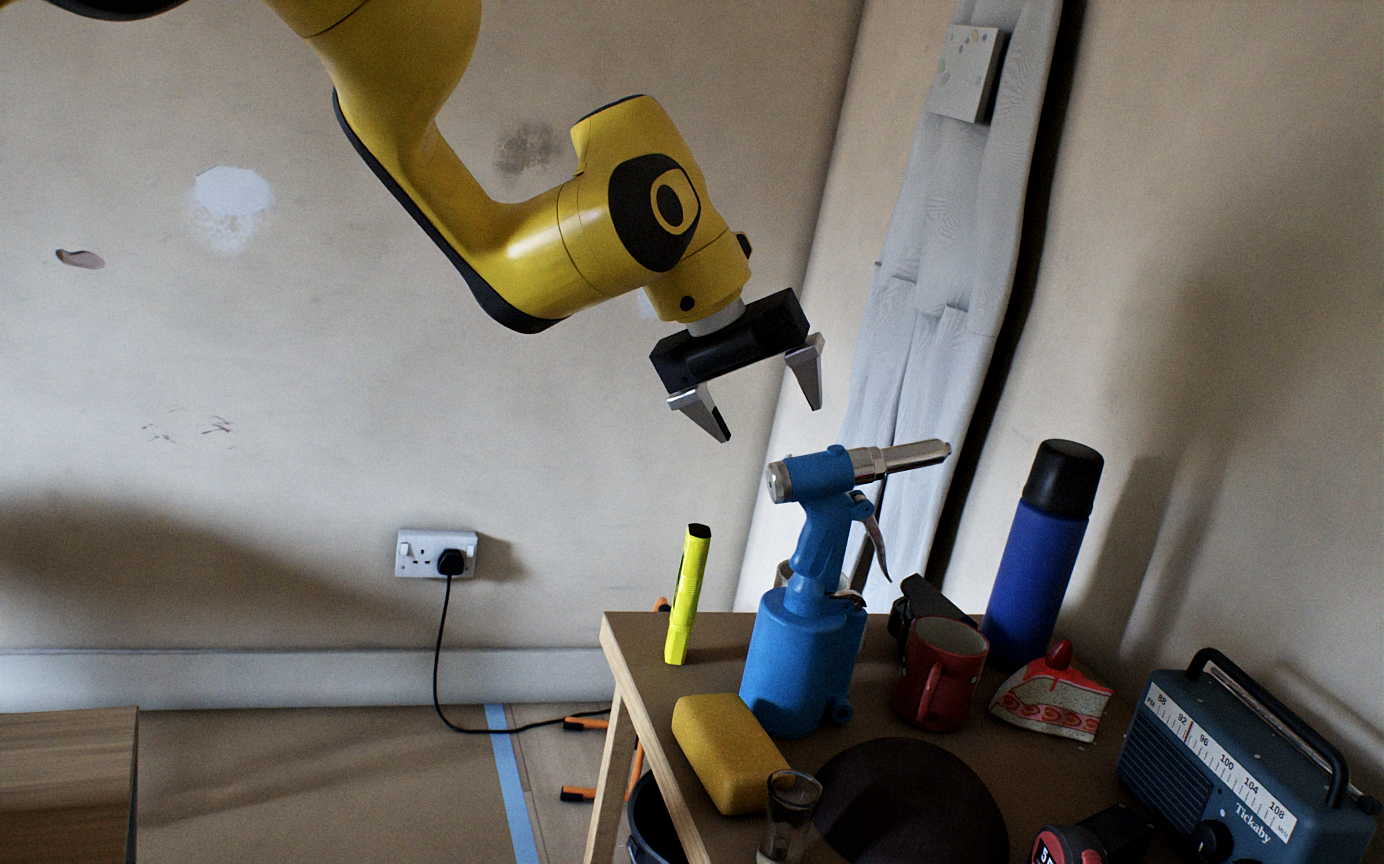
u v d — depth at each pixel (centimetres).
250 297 189.6
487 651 227.1
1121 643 128.6
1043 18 139.8
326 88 180.7
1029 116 141.9
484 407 208.7
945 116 154.0
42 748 86.8
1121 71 134.5
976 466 158.3
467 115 188.3
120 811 82.0
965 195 151.5
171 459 196.1
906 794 92.4
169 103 175.3
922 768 96.3
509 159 193.0
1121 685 128.2
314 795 196.9
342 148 184.8
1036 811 101.9
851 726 109.7
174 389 191.8
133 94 173.4
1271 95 113.0
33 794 82.1
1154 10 129.7
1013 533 122.7
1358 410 101.5
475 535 215.9
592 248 80.8
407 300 197.2
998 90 144.5
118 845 78.9
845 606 105.3
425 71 67.9
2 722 88.8
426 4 65.3
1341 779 87.1
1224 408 116.3
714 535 233.4
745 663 117.4
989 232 145.4
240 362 193.2
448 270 197.2
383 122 72.2
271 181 183.7
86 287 181.9
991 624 125.4
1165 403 124.3
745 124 202.3
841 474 98.9
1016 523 122.3
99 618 203.3
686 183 85.4
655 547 230.5
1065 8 145.4
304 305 192.6
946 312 151.1
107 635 204.9
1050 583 121.0
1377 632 98.4
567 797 206.2
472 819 198.1
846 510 101.1
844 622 104.3
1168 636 121.8
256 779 198.2
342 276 192.5
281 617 213.1
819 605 103.6
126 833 80.2
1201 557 118.1
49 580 198.1
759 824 93.5
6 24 165.4
